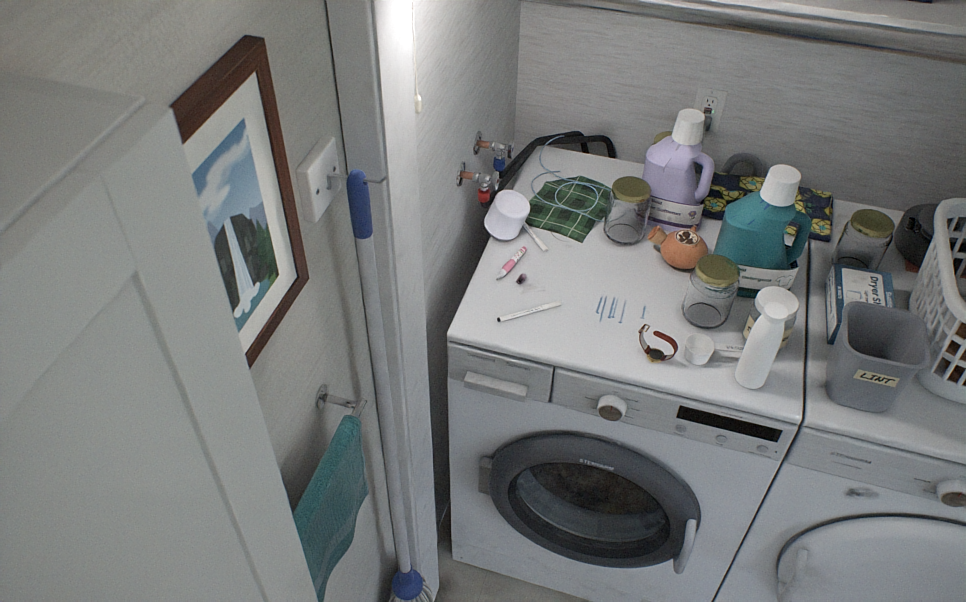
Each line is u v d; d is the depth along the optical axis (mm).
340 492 1159
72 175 436
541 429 1736
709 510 1752
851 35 852
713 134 2010
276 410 1079
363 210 1029
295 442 1168
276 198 907
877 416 1473
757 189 1927
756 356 1453
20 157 442
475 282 1713
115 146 455
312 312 1124
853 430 1453
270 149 869
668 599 2072
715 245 1672
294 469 1187
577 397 1616
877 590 1682
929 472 1457
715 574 1922
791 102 1893
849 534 1606
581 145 2106
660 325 1629
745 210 1563
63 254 422
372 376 1450
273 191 897
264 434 712
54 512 473
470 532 2149
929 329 1489
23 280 399
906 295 1692
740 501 1697
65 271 426
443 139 1553
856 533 1597
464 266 1961
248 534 725
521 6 1934
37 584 472
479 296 1684
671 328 1623
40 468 453
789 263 1648
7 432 422
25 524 451
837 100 1856
